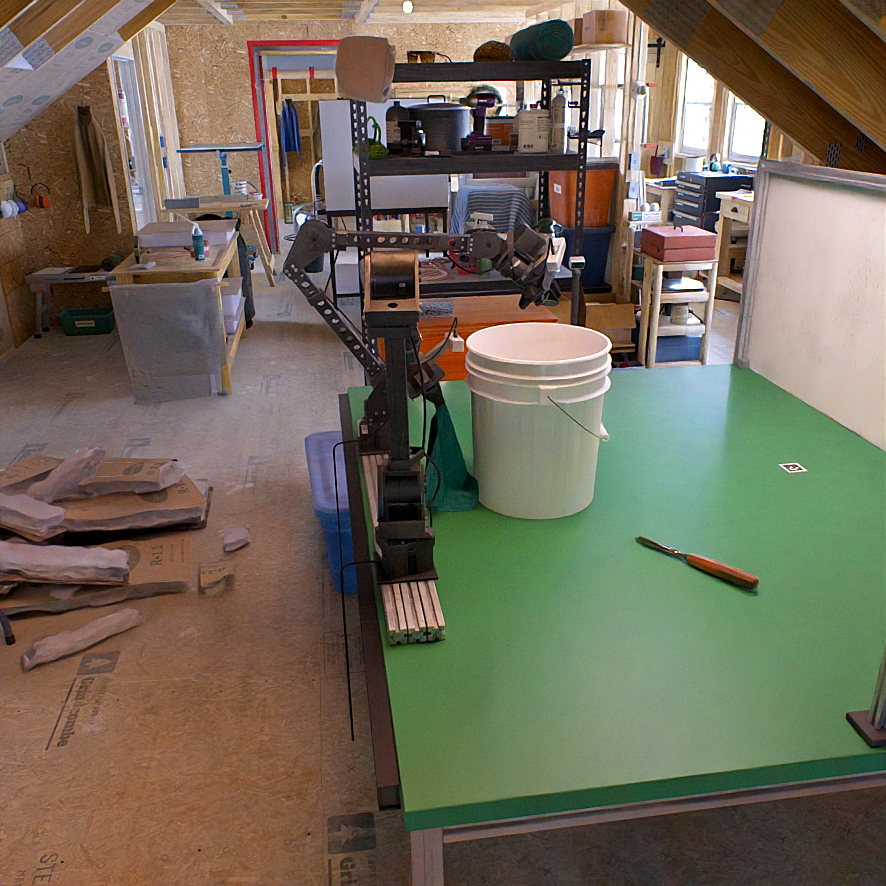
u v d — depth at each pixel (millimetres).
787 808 2169
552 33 3228
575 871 2005
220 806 2207
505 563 1621
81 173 6395
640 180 5698
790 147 7358
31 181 6474
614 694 1264
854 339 2178
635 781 1105
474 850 2065
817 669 1310
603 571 1588
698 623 1428
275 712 2541
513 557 1641
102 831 2139
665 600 1494
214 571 3196
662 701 1248
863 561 1605
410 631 1382
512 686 1285
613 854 2048
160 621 2993
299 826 2143
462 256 3677
